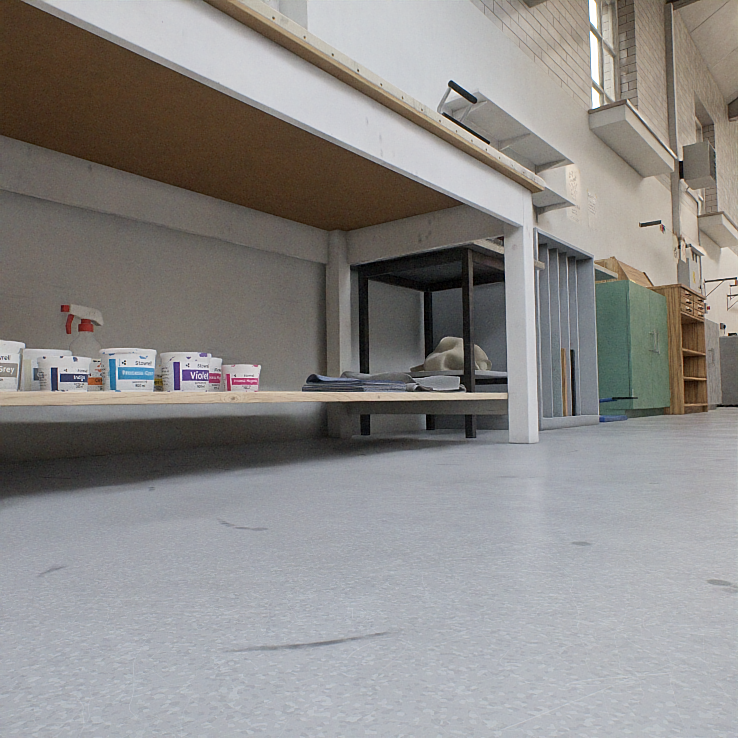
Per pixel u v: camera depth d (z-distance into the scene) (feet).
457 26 11.628
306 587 1.595
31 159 5.431
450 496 3.066
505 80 13.088
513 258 6.734
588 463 4.516
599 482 3.493
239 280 7.391
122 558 1.926
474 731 0.890
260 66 3.857
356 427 8.922
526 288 6.662
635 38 20.718
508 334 6.745
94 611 1.434
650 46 22.139
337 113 4.400
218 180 6.406
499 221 7.021
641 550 1.928
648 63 21.840
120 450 6.151
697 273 24.550
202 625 1.333
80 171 5.764
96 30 3.076
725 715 0.924
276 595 1.533
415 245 7.702
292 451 6.037
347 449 6.184
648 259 20.819
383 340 9.493
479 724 0.909
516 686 1.028
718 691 1.000
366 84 4.514
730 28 28.160
